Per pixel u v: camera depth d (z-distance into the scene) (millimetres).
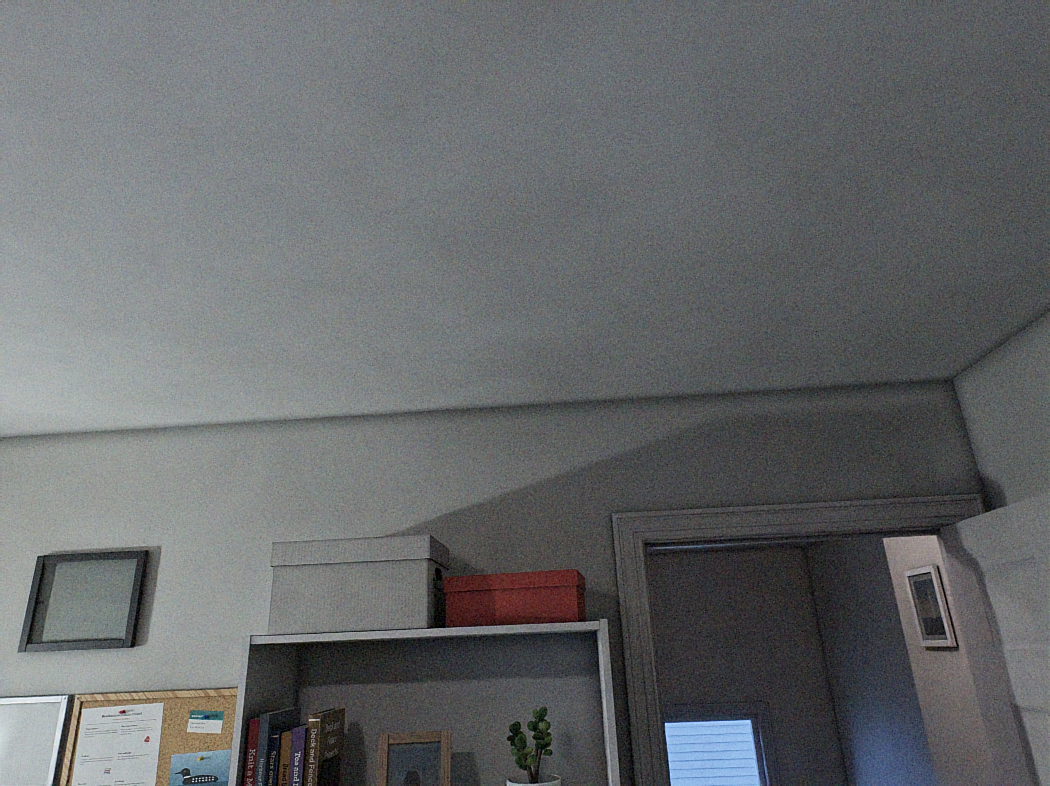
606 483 1858
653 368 1729
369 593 1495
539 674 1678
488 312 1405
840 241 1204
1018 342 1615
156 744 1692
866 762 4404
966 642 1715
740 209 1102
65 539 1908
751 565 5292
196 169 960
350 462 1930
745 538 1804
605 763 1599
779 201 1086
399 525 1857
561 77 831
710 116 903
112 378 1650
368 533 1855
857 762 4547
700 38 785
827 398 1899
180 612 1815
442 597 1650
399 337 1499
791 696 4950
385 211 1069
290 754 1420
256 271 1220
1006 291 1409
